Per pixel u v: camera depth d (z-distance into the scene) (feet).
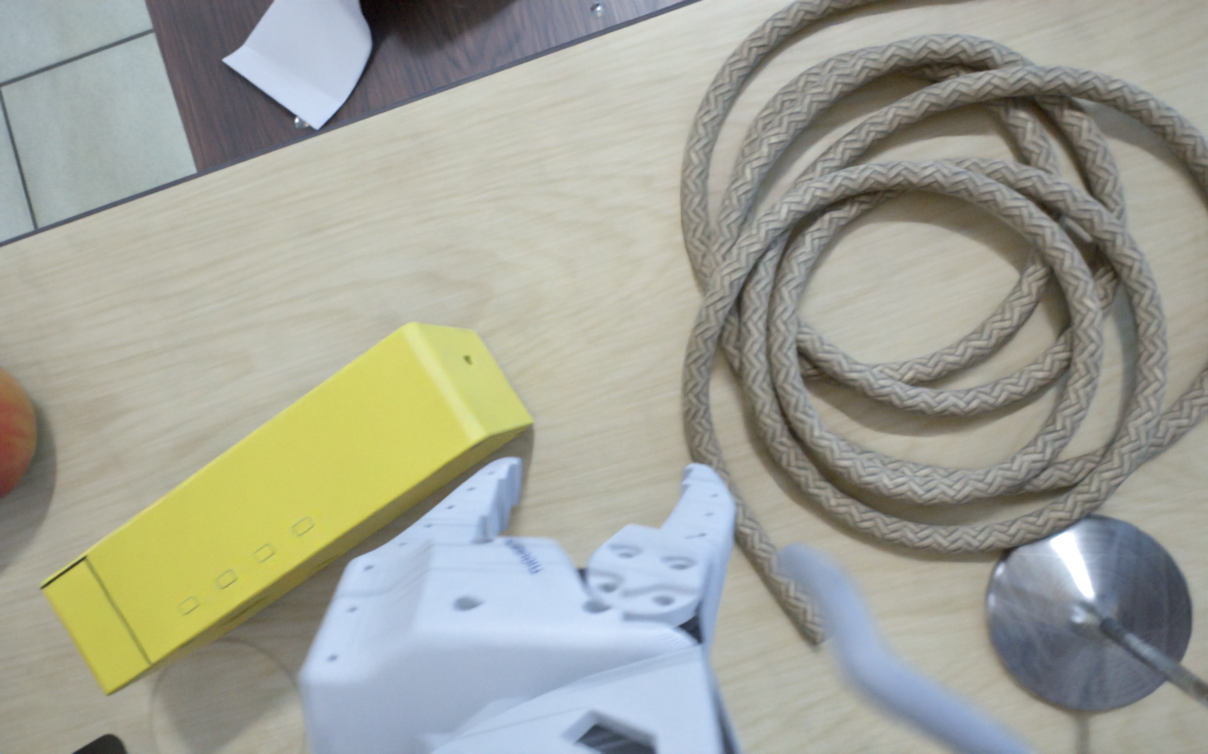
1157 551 1.085
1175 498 1.101
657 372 1.177
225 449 1.252
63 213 3.922
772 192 1.157
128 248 1.268
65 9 3.914
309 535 0.968
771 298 1.125
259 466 0.975
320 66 2.226
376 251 1.223
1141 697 1.091
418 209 1.215
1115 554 1.082
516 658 0.496
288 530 0.971
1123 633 0.989
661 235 1.175
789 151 1.154
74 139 3.913
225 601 0.981
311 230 1.234
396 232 1.219
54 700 1.287
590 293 1.187
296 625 1.241
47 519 1.286
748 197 1.103
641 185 1.178
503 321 1.202
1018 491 1.095
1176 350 1.099
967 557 1.131
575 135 1.188
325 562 1.158
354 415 0.961
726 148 1.164
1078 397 1.057
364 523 0.993
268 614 1.246
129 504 1.270
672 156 1.173
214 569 0.982
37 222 3.938
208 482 0.982
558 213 1.192
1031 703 1.123
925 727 0.221
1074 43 1.111
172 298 1.260
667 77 1.173
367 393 0.959
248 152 2.255
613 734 0.452
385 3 2.212
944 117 1.131
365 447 0.960
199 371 1.256
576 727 0.456
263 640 1.247
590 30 2.149
